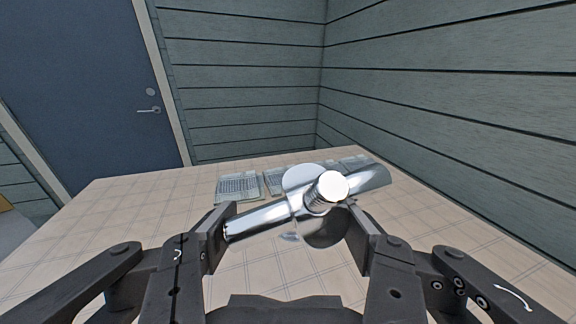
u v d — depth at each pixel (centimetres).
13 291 36.7
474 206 71.3
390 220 55.9
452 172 77.1
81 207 58.3
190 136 162.3
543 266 43.6
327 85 164.8
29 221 163.8
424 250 46.9
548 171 53.0
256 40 144.0
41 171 137.6
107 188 67.3
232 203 10.5
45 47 111.0
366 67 116.1
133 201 61.3
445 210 60.3
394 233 51.5
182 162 170.7
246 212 9.2
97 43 117.4
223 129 167.7
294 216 8.7
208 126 163.4
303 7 144.2
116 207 58.6
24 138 126.0
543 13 50.2
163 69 133.5
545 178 53.7
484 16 62.2
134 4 114.0
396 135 103.0
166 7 119.5
